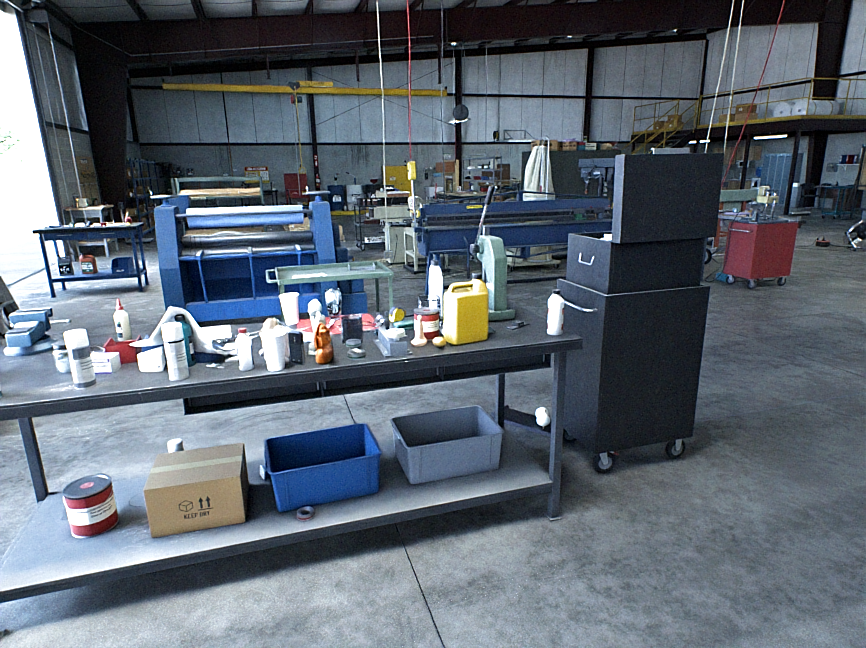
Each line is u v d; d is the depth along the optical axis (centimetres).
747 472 305.1
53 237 743.1
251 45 1339.0
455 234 661.2
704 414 375.7
